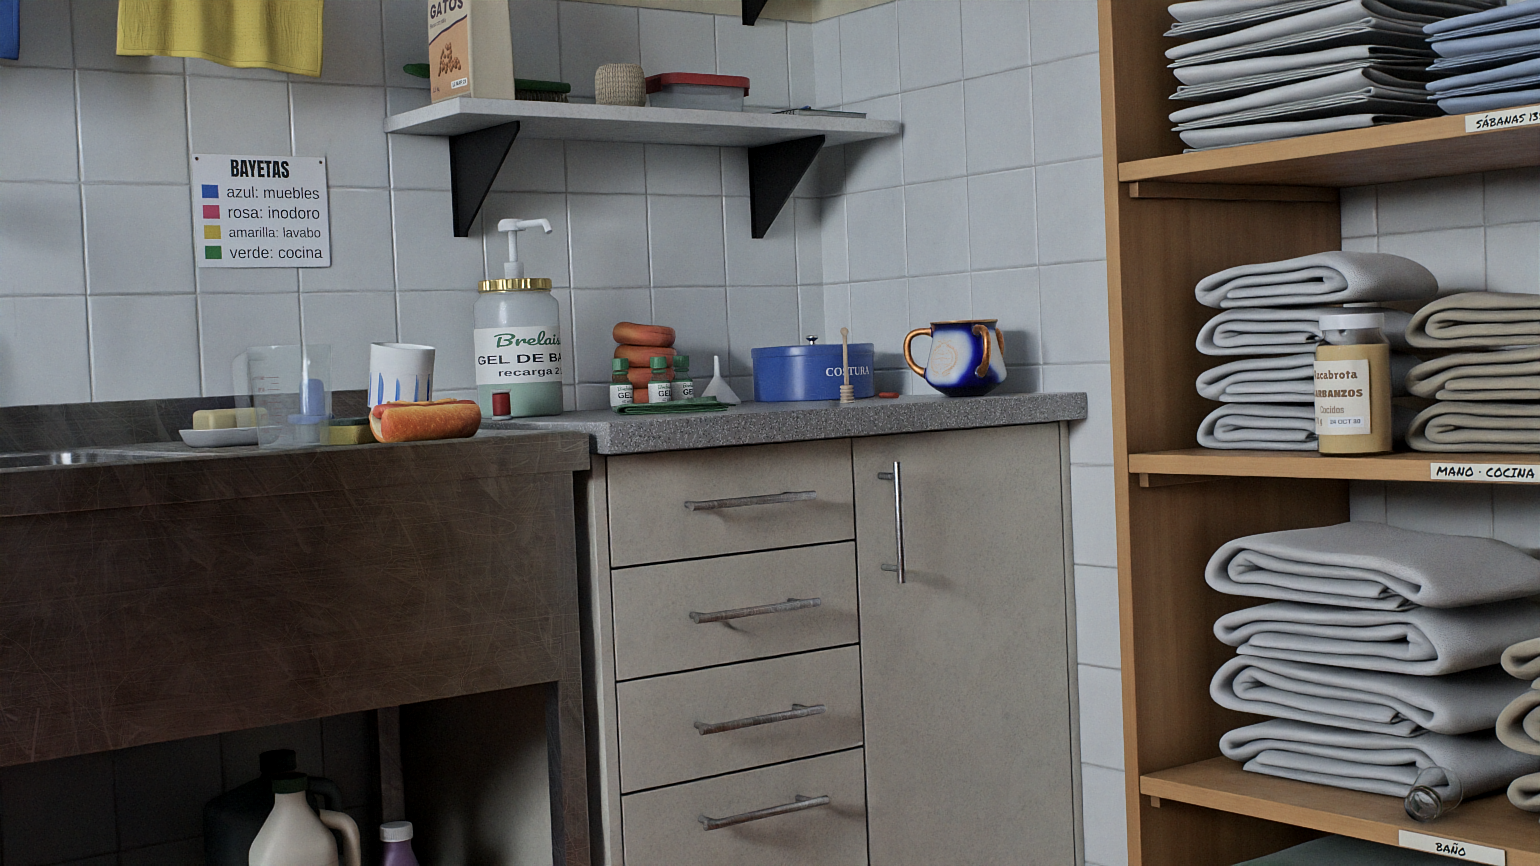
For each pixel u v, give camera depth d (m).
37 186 2.560
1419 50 2.103
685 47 3.185
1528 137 1.923
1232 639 2.281
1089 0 2.828
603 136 3.015
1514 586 2.117
